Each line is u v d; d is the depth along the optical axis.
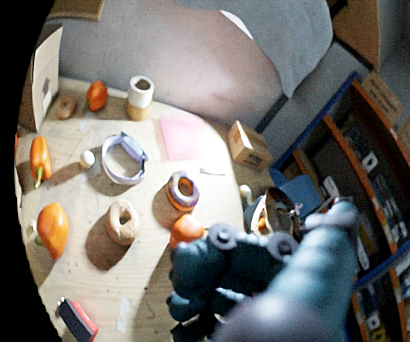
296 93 0.846
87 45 0.182
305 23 0.234
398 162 0.758
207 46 0.466
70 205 0.128
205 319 0.055
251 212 0.486
